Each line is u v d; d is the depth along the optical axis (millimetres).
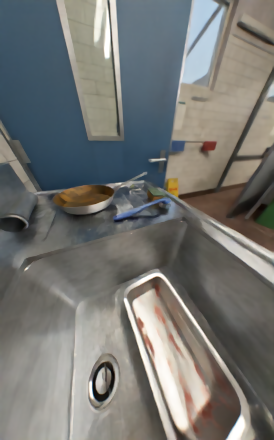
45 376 214
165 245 449
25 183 543
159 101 612
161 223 357
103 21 914
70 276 332
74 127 555
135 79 531
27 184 557
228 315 297
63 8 374
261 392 259
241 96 1719
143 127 657
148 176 858
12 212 300
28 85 439
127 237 332
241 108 1836
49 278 289
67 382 267
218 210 2158
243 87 1652
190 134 1763
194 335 305
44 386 207
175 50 521
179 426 237
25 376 179
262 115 2082
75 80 470
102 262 353
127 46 467
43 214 390
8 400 151
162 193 472
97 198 487
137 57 494
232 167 2627
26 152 547
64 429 224
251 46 1397
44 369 216
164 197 428
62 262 289
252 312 241
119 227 330
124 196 521
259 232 1620
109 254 344
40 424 182
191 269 399
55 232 310
